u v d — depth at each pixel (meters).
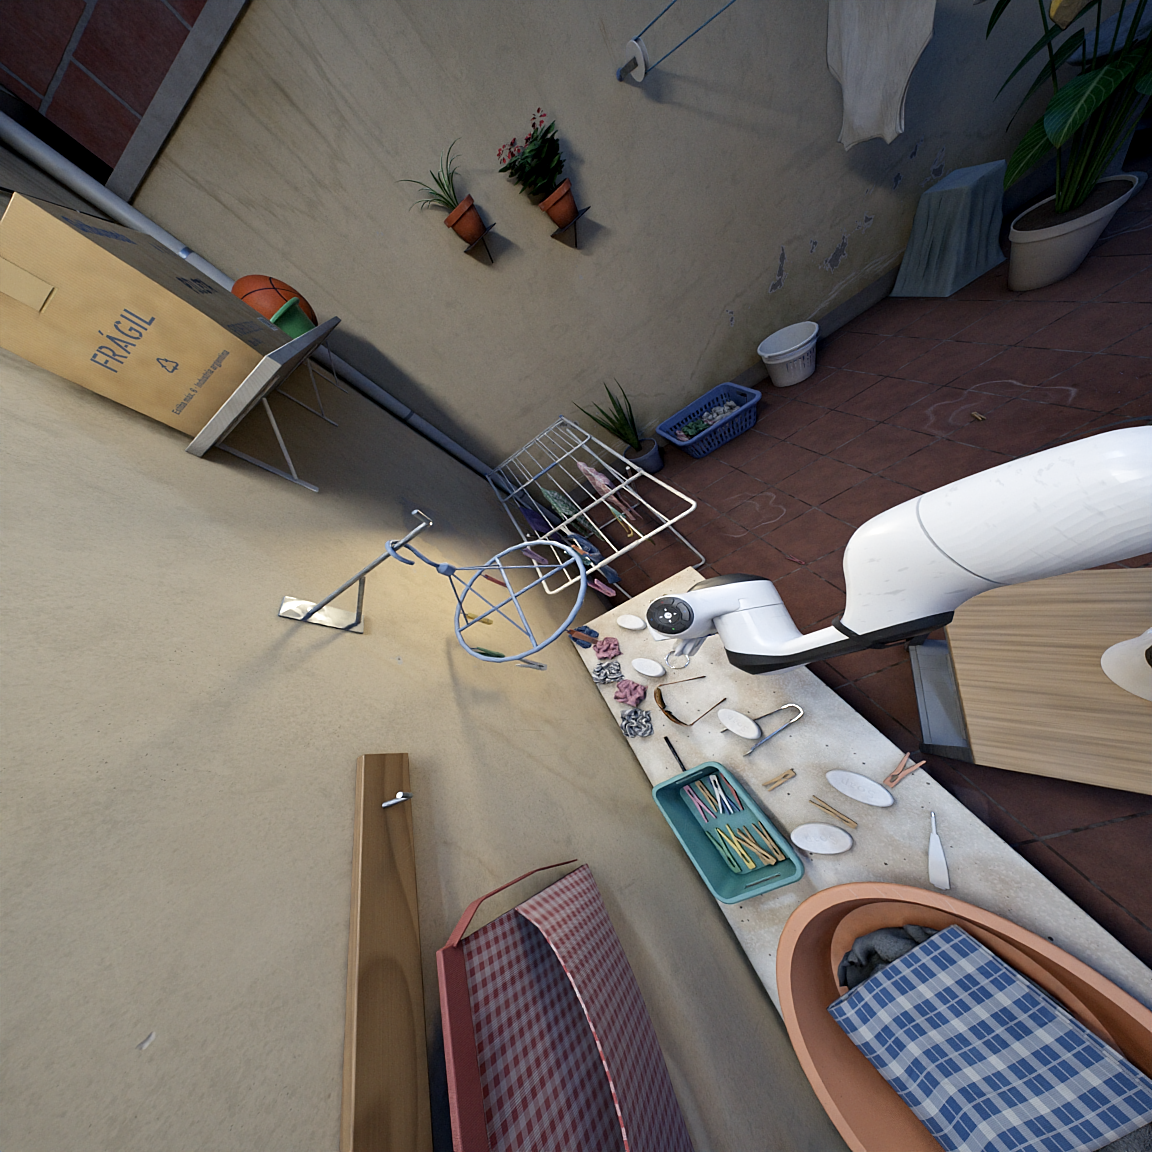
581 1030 0.362
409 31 1.102
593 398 2.199
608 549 2.419
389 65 1.137
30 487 0.404
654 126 1.394
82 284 0.462
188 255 1.276
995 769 1.069
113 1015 0.216
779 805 0.710
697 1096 0.411
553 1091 0.309
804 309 2.128
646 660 0.994
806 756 0.725
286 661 0.461
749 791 0.747
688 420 2.422
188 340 0.531
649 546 2.236
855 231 1.876
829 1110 0.446
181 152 1.156
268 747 0.376
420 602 0.771
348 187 1.305
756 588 0.481
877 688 1.307
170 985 0.236
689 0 1.195
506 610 1.048
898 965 0.503
